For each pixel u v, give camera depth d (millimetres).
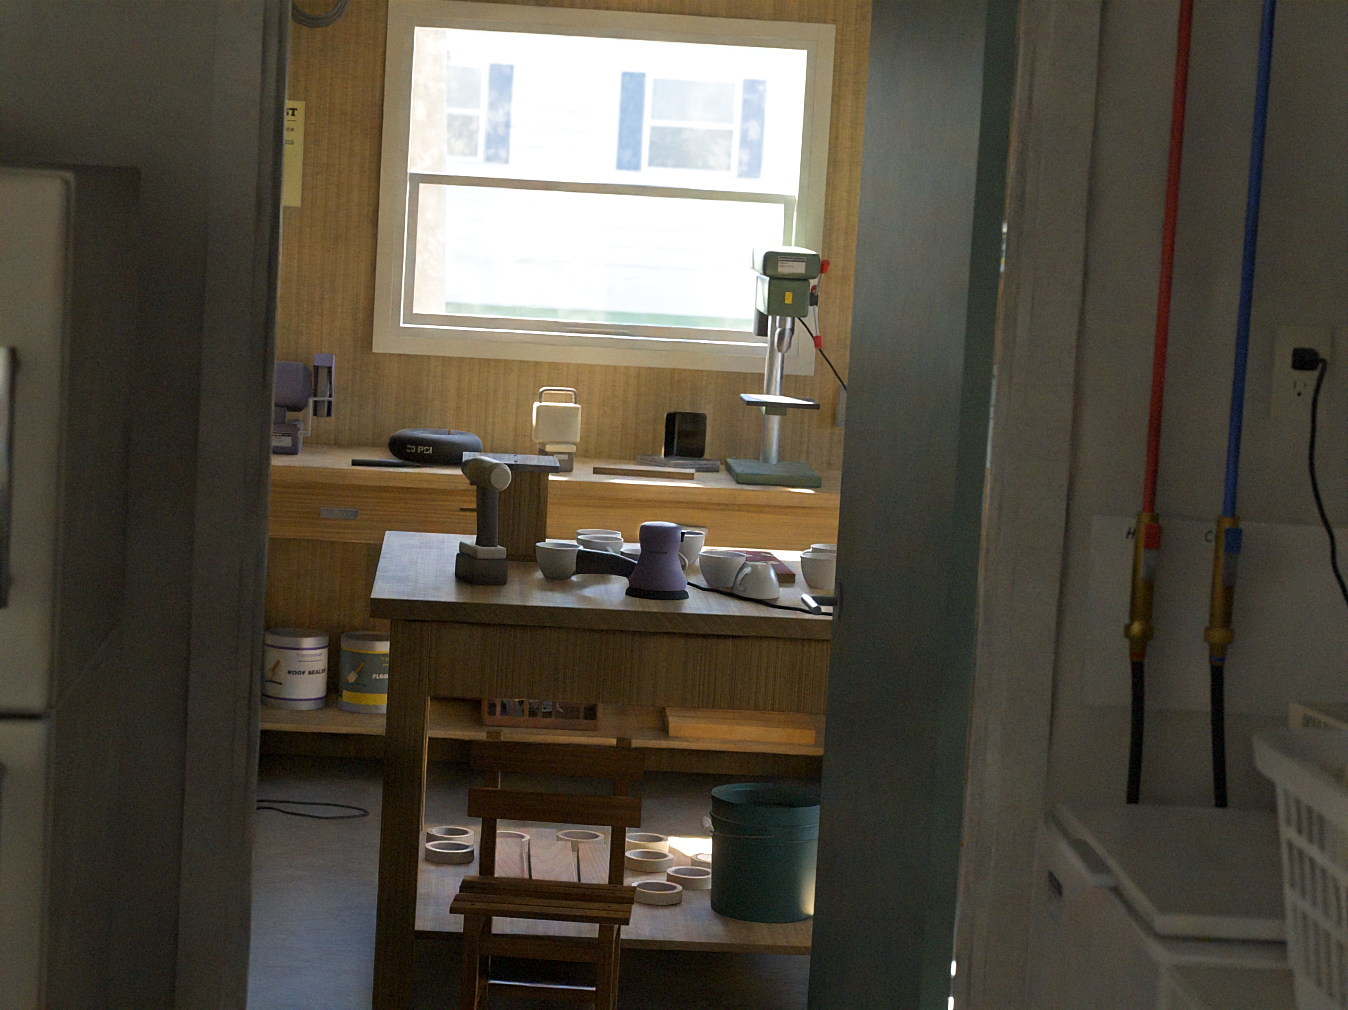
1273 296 3797
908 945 4076
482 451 8292
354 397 8255
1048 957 3598
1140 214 3775
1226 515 3778
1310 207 3787
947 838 3962
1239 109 3768
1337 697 3848
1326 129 3777
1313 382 3806
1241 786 3865
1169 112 3763
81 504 3244
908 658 4173
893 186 4467
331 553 8299
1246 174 3778
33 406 3015
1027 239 3770
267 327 3756
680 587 5952
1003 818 3837
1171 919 3099
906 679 4180
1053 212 3754
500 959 6372
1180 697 3835
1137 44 3751
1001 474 3833
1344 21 3764
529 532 6362
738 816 6058
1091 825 3506
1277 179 3781
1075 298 3768
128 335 3612
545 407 7917
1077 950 3438
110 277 3402
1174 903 3149
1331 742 2914
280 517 7736
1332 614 3835
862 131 8257
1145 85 3758
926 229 4189
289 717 7930
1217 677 3799
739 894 6077
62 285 3012
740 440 8332
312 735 8352
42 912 3097
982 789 3854
